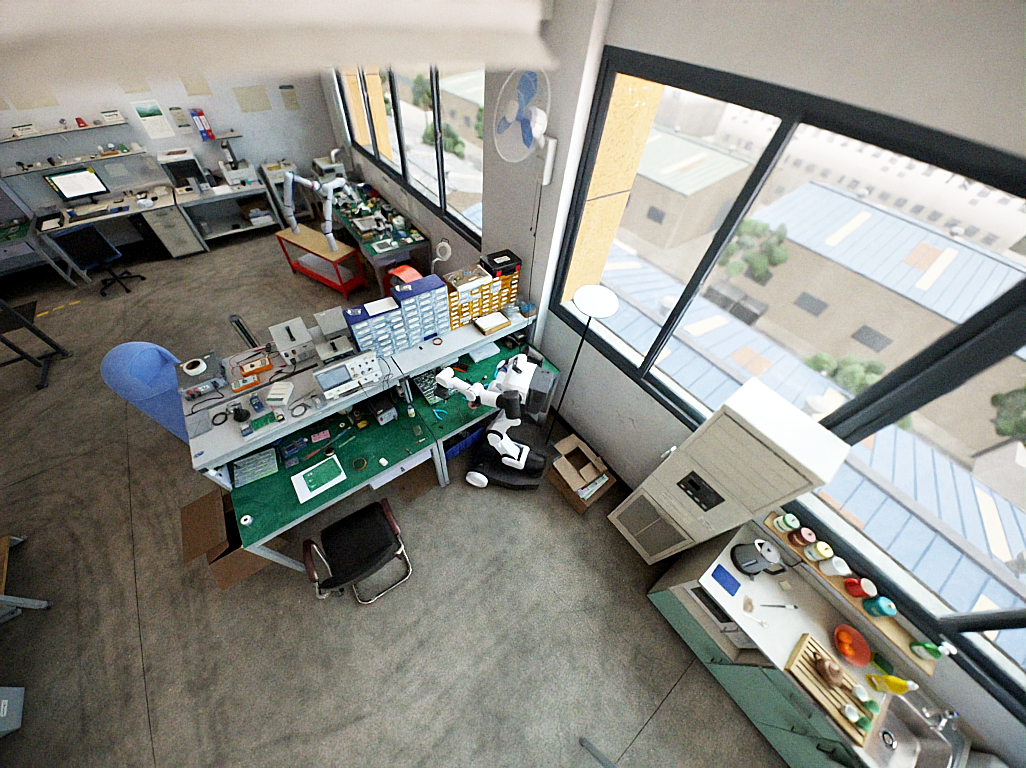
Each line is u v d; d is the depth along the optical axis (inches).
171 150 169.40
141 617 84.88
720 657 78.95
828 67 39.55
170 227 174.36
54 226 147.96
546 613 94.54
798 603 70.80
